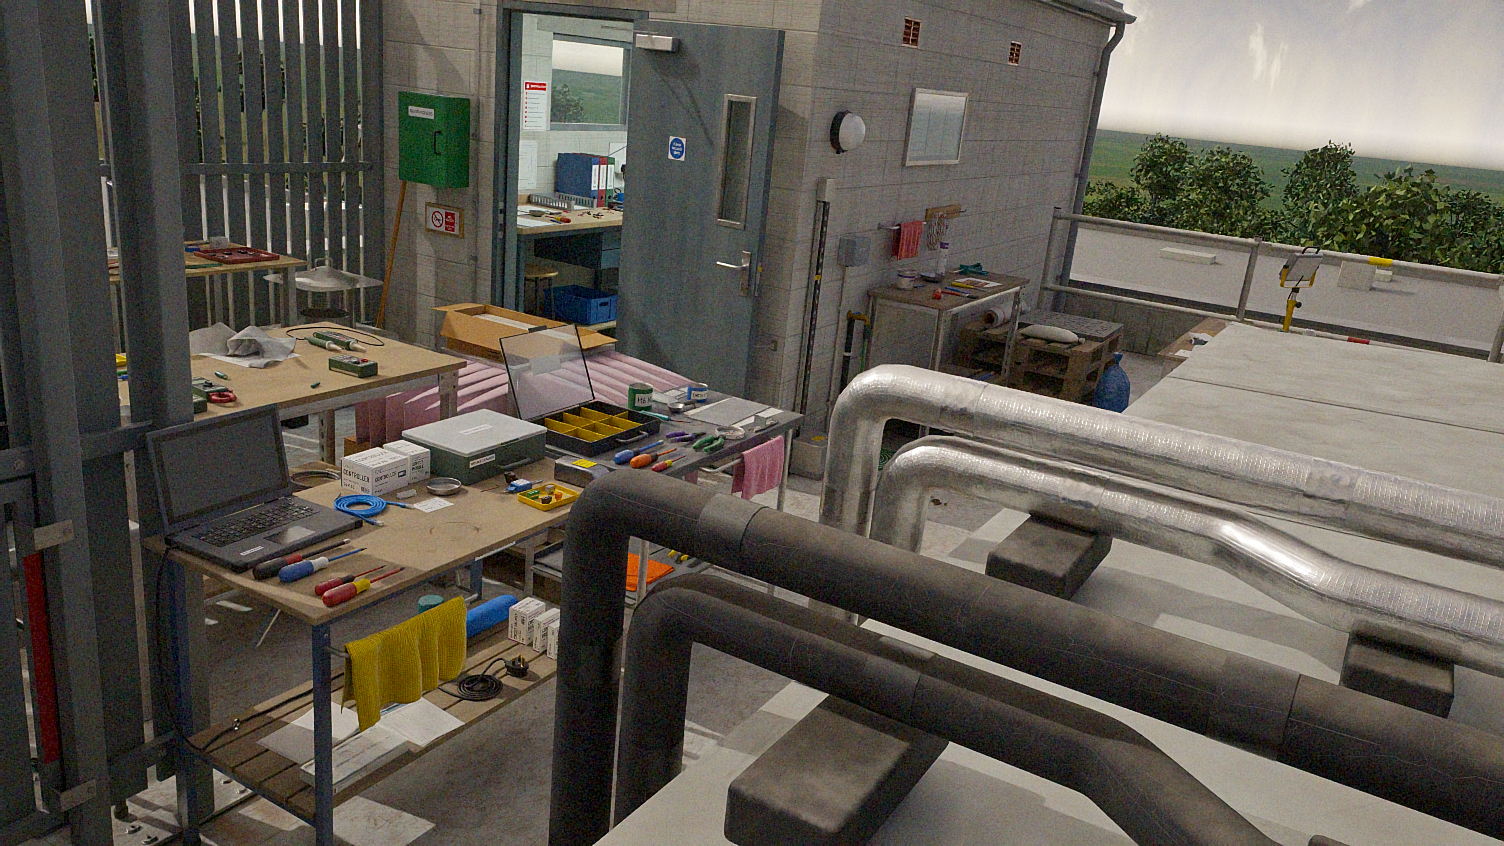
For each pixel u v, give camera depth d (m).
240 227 5.800
